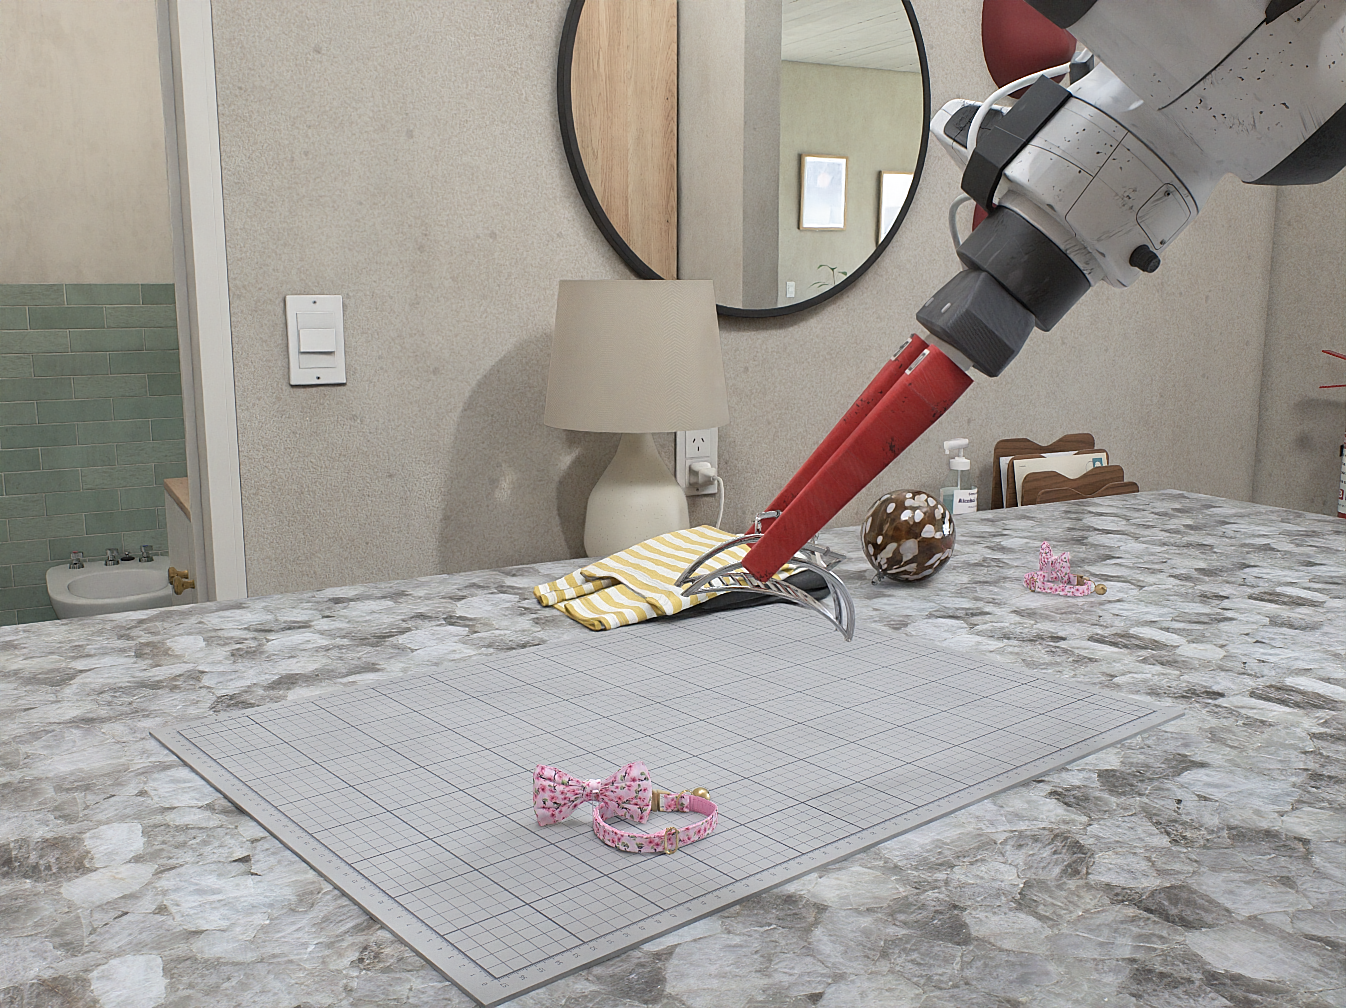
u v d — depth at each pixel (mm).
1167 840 730
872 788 797
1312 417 2526
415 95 1740
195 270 1645
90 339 3726
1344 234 2434
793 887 674
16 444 3680
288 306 1700
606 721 918
